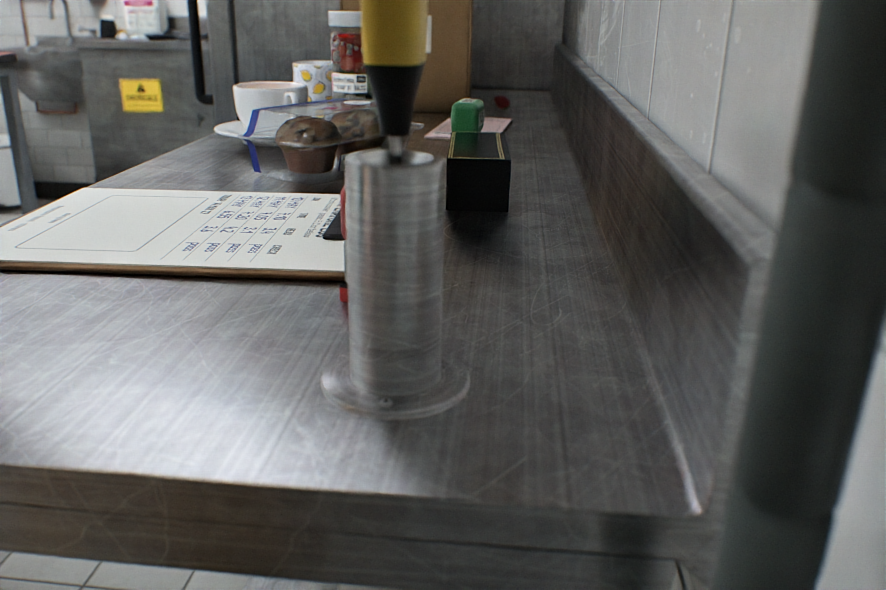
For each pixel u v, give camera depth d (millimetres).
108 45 3456
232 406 344
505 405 349
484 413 342
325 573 301
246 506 293
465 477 295
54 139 4206
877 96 136
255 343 407
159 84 3509
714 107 382
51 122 4172
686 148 439
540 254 561
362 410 336
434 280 337
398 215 316
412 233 321
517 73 1664
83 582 1485
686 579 387
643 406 350
